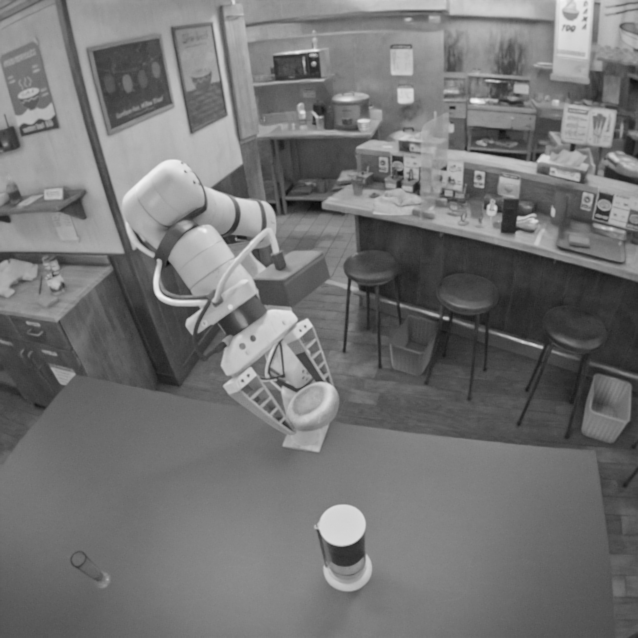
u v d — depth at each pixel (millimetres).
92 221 1988
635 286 1919
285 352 1100
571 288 2147
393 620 856
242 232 723
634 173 2652
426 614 858
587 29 2208
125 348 2303
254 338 535
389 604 888
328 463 1222
